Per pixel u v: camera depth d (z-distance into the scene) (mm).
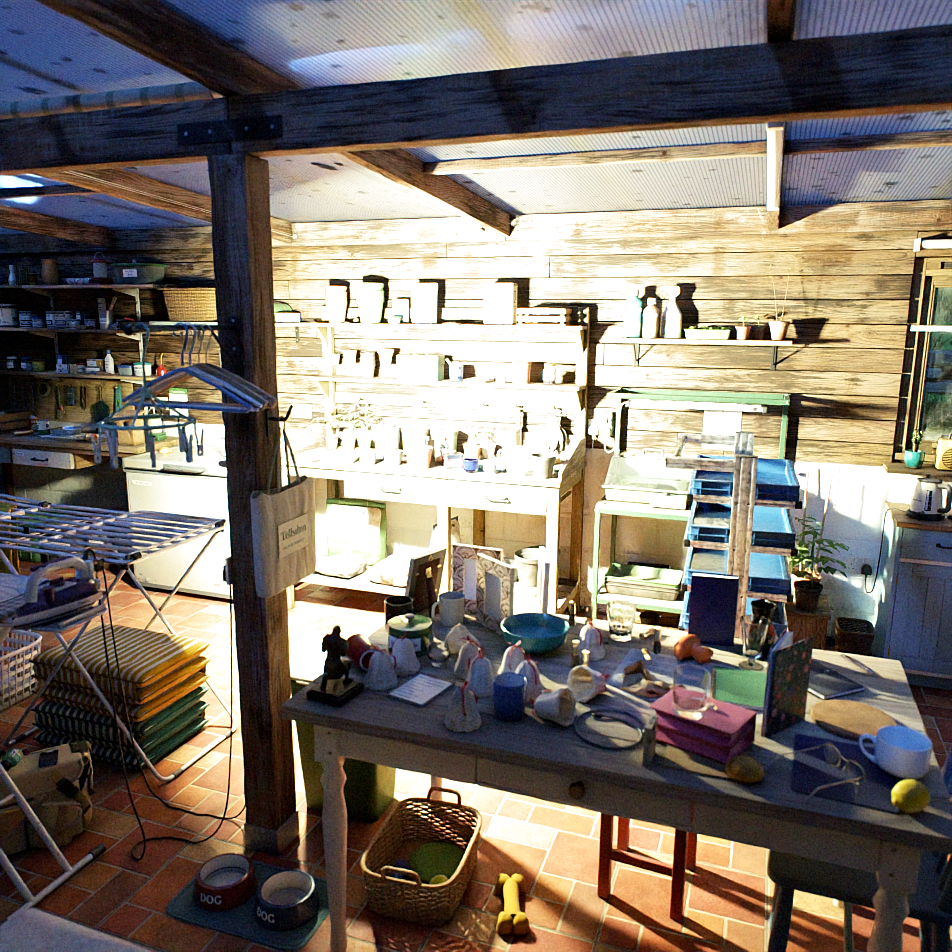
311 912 2322
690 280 4202
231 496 2391
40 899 2378
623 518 4571
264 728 2516
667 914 2353
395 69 2288
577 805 1843
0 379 6066
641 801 1781
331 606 4798
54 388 5823
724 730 1739
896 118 2595
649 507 4003
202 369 2139
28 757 2644
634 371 4390
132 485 4903
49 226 4916
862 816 1577
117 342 5569
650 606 4062
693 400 3996
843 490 4138
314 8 1905
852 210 3860
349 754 2040
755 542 3098
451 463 4298
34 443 5339
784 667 1853
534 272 4477
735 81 1744
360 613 4692
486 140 2000
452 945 2233
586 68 1844
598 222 4277
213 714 3503
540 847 2646
